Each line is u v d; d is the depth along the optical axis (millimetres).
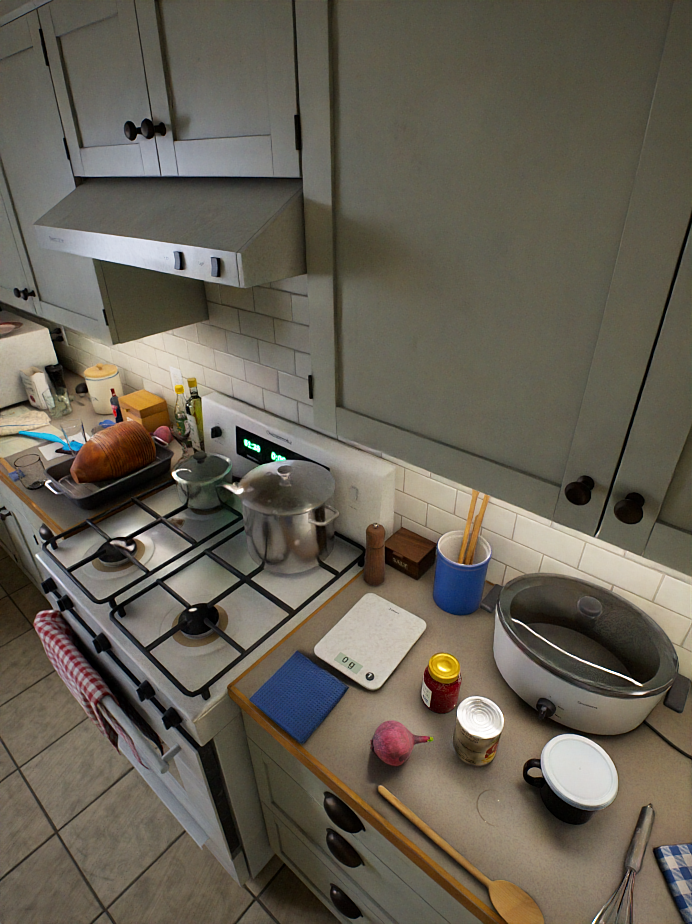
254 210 787
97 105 1022
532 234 582
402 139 637
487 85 548
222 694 1039
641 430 583
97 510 1553
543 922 686
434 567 1328
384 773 881
